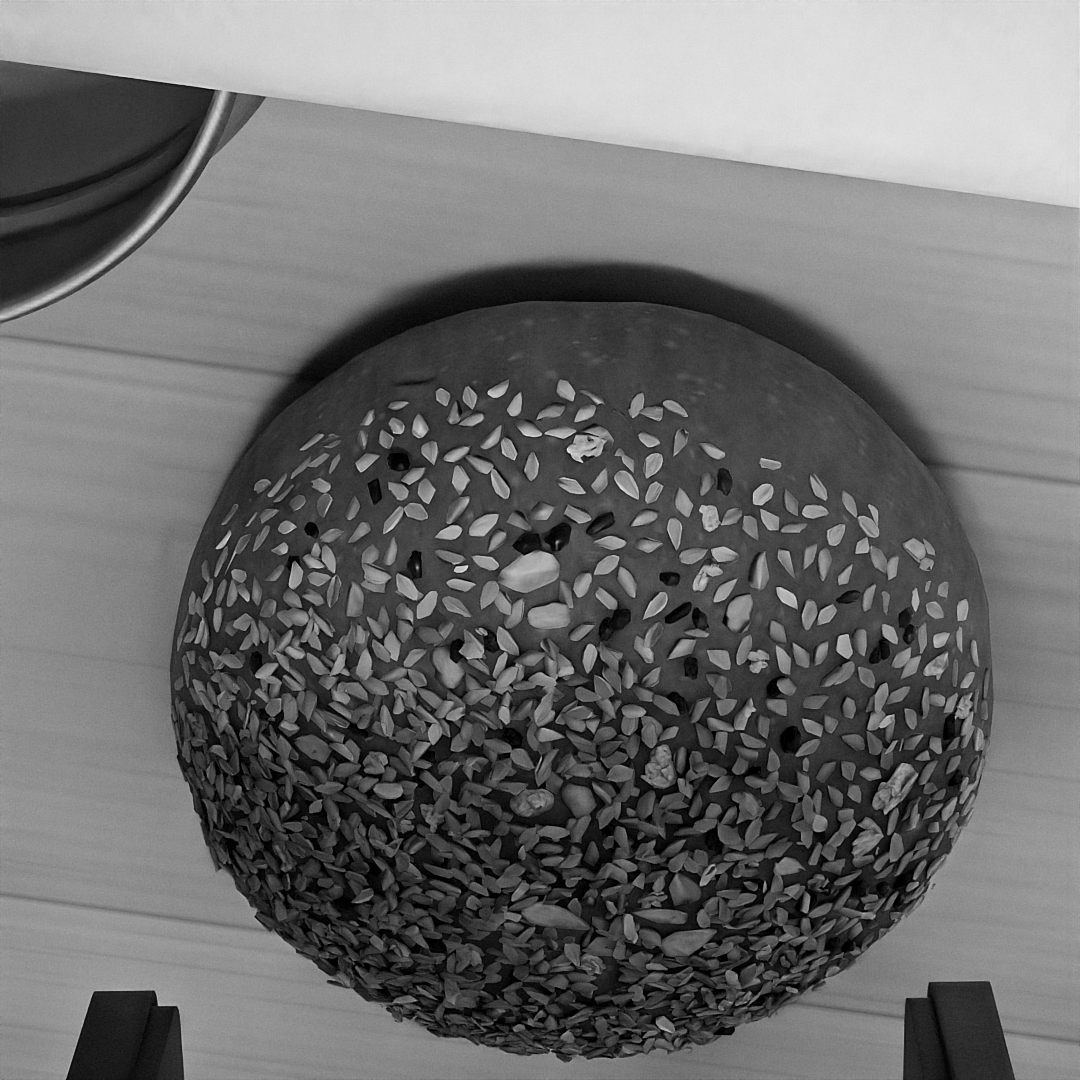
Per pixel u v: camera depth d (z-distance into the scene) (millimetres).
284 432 333
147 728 396
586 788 316
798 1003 416
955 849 397
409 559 313
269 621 322
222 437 368
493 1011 340
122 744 398
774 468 316
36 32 143
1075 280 345
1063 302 347
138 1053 257
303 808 326
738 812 319
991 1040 254
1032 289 346
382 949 334
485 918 325
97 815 406
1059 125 141
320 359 360
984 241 343
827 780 321
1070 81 140
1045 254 344
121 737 397
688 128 143
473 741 314
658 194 343
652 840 319
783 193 342
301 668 320
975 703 333
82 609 385
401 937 332
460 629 312
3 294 296
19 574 383
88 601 384
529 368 320
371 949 335
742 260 347
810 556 314
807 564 314
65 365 363
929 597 324
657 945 327
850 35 139
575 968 331
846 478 321
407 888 326
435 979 335
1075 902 401
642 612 310
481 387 319
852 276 347
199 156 281
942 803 334
